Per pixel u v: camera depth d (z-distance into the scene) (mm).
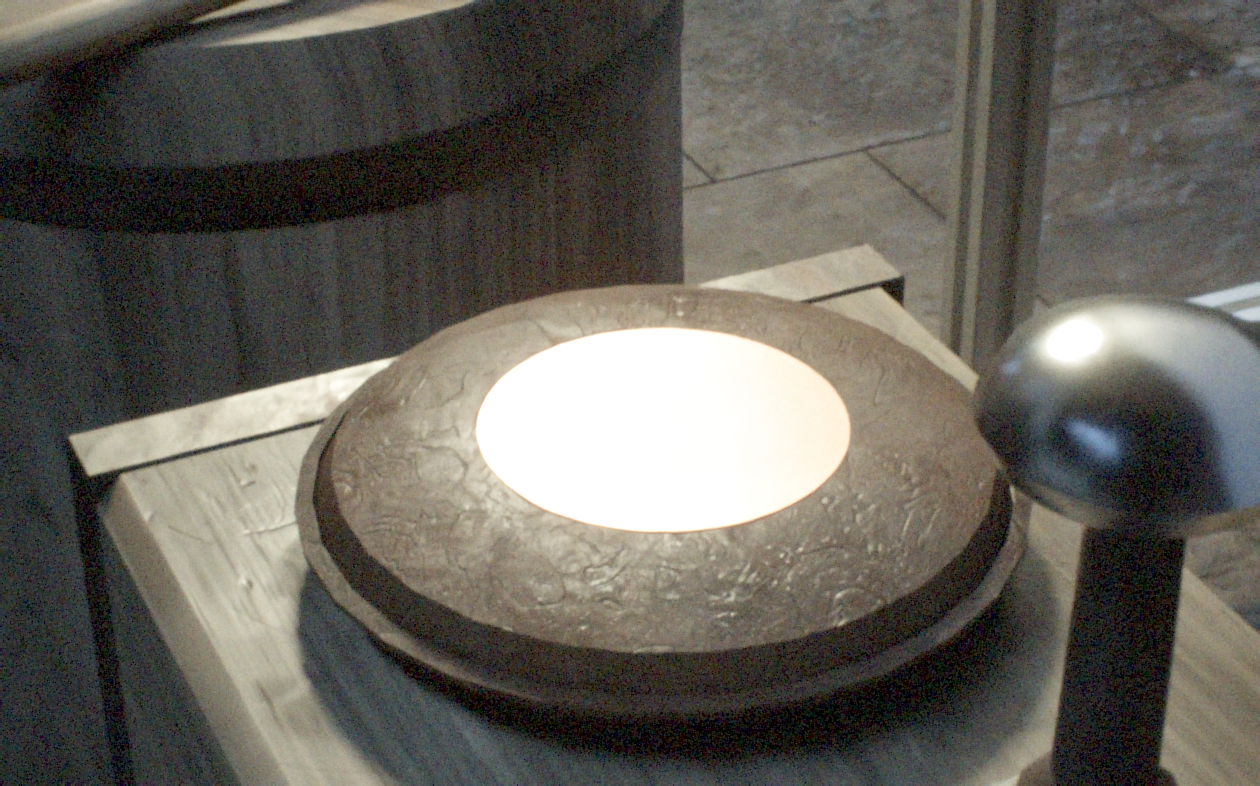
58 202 1222
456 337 1061
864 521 940
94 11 1167
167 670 1010
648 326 1058
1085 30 2707
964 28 1587
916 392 1017
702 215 2363
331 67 1201
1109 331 672
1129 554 689
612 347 1043
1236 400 652
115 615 1094
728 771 913
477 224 1271
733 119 2528
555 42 1261
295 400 1116
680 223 1459
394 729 933
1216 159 2457
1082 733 724
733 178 2434
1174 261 2289
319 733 931
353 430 1009
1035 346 678
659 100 1370
